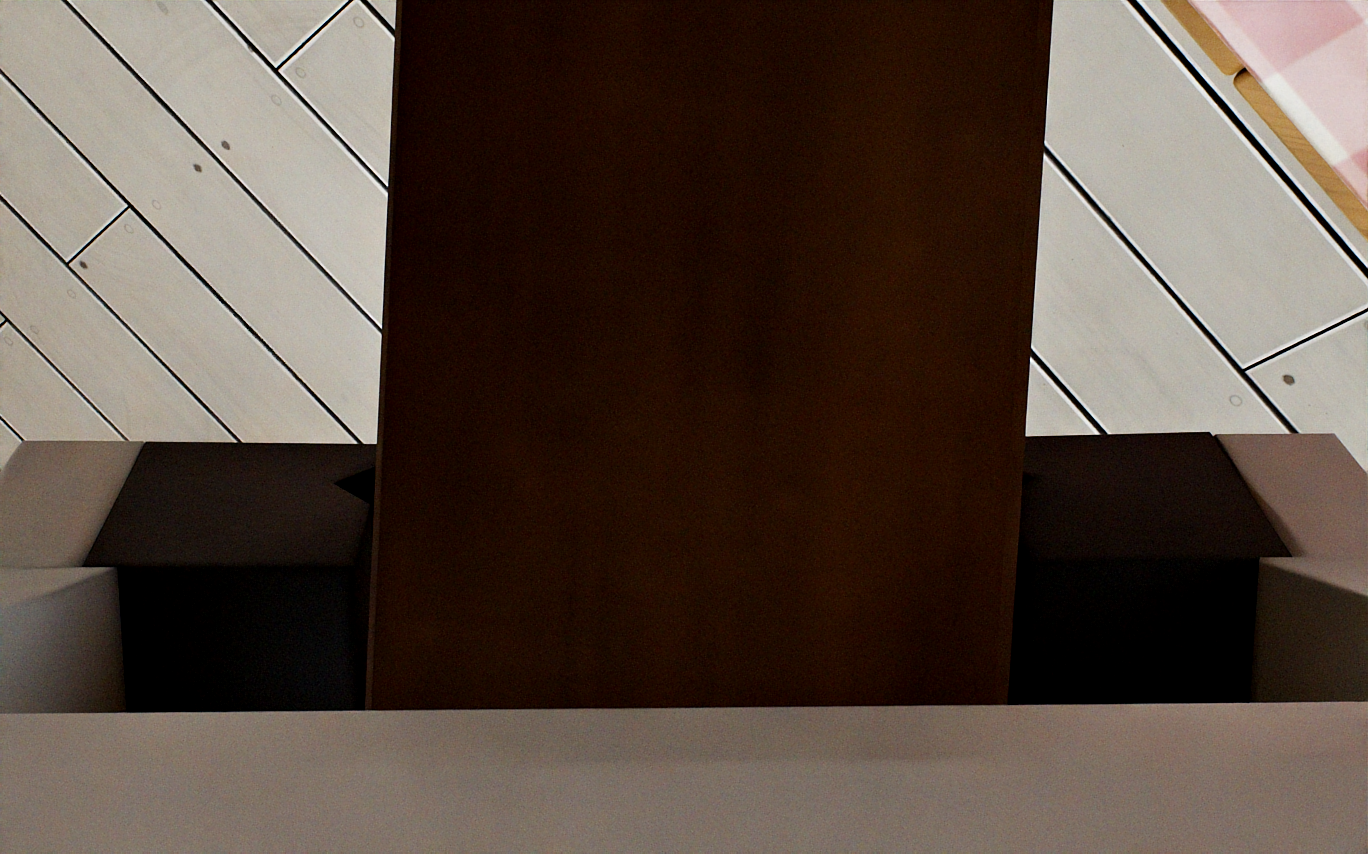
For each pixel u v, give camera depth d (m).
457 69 0.085
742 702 0.085
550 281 0.085
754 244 0.084
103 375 2.625
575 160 0.084
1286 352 1.917
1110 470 0.107
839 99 0.083
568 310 0.085
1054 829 0.057
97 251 2.507
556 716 0.064
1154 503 0.103
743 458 0.085
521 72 0.084
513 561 0.086
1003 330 0.084
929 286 0.084
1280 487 0.105
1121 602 0.098
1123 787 0.058
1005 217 0.083
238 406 2.551
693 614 0.085
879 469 0.084
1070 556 0.098
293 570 0.097
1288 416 1.952
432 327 0.085
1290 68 0.852
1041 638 0.099
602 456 0.085
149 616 0.097
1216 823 0.057
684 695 0.085
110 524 0.101
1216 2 0.850
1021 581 0.099
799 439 0.084
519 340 0.085
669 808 0.058
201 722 0.063
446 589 0.086
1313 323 1.890
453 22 0.084
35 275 2.577
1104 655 0.099
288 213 2.344
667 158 0.084
